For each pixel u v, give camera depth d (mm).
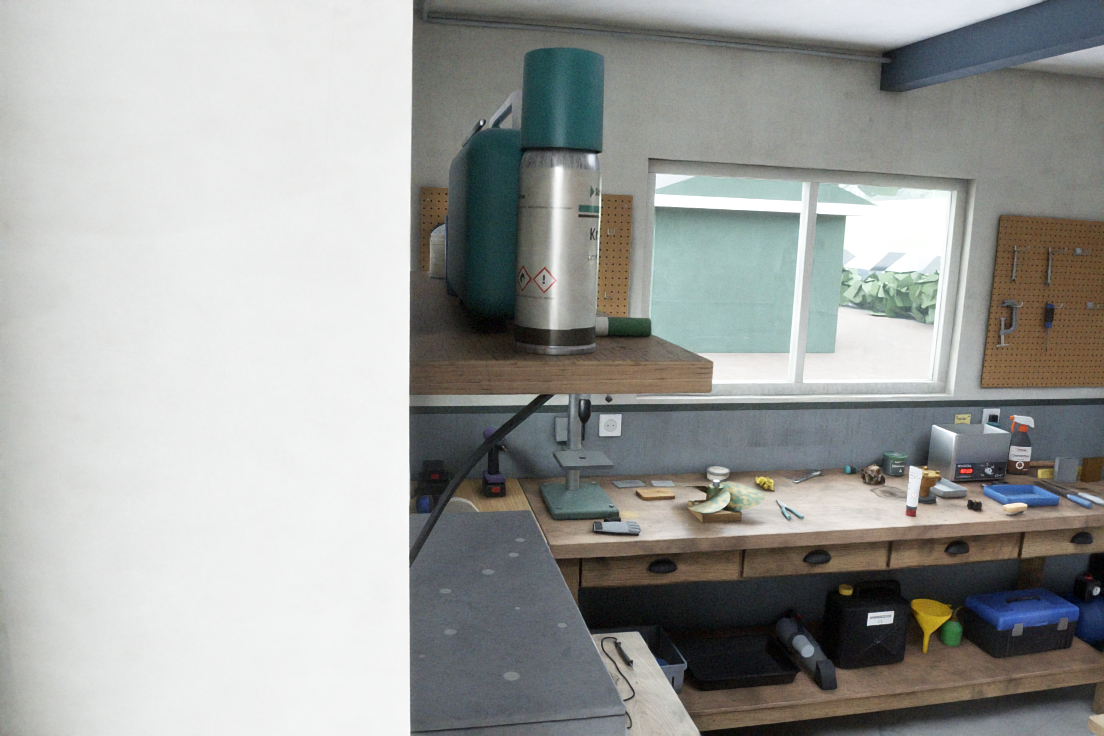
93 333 260
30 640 273
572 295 526
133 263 259
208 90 254
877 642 2982
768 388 3245
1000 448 3152
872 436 3318
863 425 3301
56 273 255
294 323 272
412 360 494
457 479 630
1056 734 2974
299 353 274
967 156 3185
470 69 2767
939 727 3024
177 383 268
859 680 2906
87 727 282
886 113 3087
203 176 259
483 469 3022
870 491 3016
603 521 2629
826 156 3070
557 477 3073
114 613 277
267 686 292
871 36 2796
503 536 901
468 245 607
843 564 2704
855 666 2984
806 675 2935
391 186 271
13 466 262
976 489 3071
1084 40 2124
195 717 289
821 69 3006
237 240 264
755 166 3074
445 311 766
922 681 2903
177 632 282
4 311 254
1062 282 3346
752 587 3332
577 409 2794
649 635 3045
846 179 3155
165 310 263
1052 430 3494
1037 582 3494
